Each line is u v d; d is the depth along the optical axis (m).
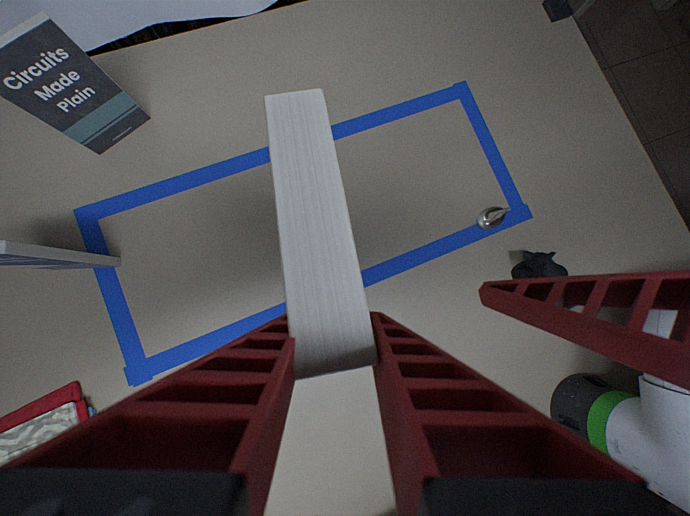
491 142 0.584
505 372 0.520
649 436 0.373
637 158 0.613
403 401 0.053
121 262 0.483
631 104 1.725
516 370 0.522
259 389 0.057
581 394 0.485
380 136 0.562
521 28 0.632
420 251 0.536
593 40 1.766
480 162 0.575
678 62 1.807
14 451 0.407
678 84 1.782
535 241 0.562
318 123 0.104
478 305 0.533
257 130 0.539
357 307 0.080
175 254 0.493
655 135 1.710
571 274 0.560
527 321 0.101
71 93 0.401
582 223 0.578
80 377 0.453
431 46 0.602
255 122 0.541
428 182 0.558
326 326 0.079
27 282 0.465
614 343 0.079
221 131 0.532
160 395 0.054
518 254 0.555
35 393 0.444
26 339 0.453
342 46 0.582
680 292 0.080
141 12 0.522
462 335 0.522
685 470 0.331
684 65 1.808
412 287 0.525
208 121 0.532
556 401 0.509
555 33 0.639
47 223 0.480
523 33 0.630
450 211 0.554
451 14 0.619
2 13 0.447
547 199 0.578
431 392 0.058
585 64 0.635
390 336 0.089
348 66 0.577
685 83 1.788
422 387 0.058
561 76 0.624
